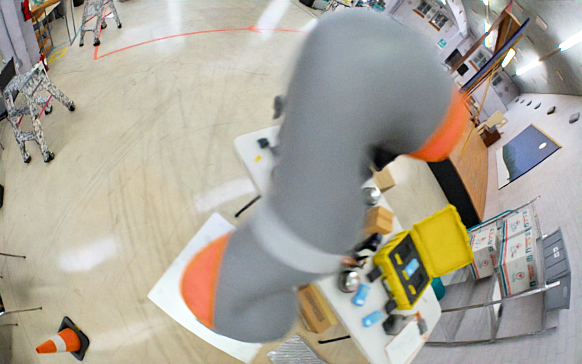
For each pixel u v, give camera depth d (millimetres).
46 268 658
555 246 434
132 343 794
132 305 938
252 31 2865
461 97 150
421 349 1182
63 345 378
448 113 149
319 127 164
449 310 971
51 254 735
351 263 777
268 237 224
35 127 686
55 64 1235
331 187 182
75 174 1084
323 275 235
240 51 2462
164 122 1621
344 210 194
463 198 2506
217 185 1571
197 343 997
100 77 1512
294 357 1146
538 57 1670
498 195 2387
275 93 2269
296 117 172
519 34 948
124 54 1772
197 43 2276
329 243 204
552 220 802
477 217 2335
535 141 2039
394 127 166
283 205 208
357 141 168
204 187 1525
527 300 591
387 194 2207
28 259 561
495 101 6568
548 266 416
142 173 1368
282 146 198
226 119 1871
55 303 585
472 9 3727
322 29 140
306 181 186
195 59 2112
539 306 428
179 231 1315
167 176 1444
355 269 845
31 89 520
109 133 1358
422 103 144
